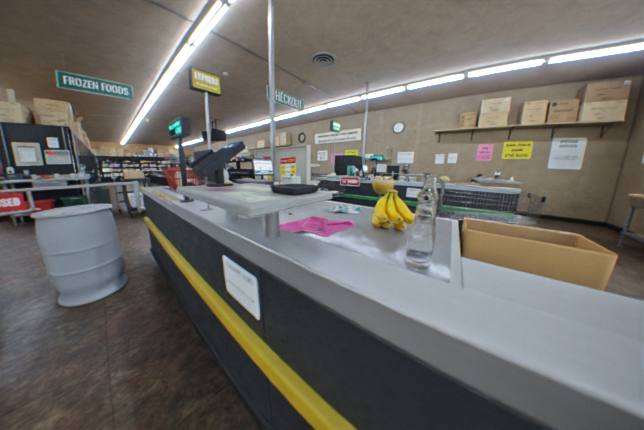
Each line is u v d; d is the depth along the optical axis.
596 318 0.241
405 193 2.884
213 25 2.438
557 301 0.282
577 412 0.136
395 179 3.237
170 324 1.175
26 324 1.058
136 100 5.164
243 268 0.512
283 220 0.756
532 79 3.515
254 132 10.534
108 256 1.400
